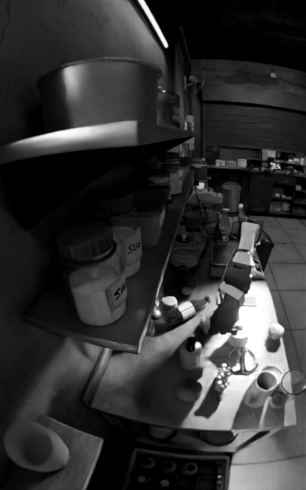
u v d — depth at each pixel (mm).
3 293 296
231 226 1526
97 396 573
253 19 1391
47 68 321
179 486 522
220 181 4623
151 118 307
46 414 348
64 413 419
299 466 584
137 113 278
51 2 237
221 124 4243
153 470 613
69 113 247
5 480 131
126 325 332
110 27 510
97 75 225
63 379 447
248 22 1481
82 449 256
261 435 535
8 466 170
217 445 721
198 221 1654
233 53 3183
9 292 311
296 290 2182
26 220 341
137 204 563
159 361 717
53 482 170
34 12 215
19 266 339
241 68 3617
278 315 1885
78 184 292
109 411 525
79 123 254
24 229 351
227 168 4166
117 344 299
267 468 650
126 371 675
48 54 307
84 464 225
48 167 289
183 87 2690
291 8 1159
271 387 510
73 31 351
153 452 575
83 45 411
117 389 605
